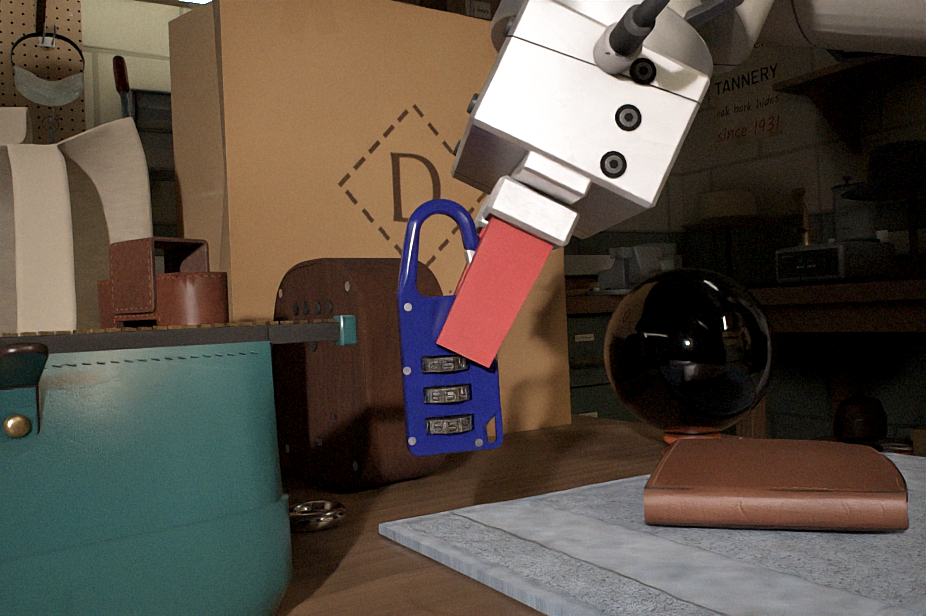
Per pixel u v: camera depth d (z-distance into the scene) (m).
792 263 2.294
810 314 2.127
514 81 0.221
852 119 2.526
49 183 0.428
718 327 0.444
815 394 2.728
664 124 0.224
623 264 2.207
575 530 0.322
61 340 0.216
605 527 0.326
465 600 0.262
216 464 0.231
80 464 0.209
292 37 0.523
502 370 0.614
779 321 2.210
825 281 2.226
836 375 2.546
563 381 0.648
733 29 0.248
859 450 0.363
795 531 0.307
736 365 0.443
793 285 2.786
